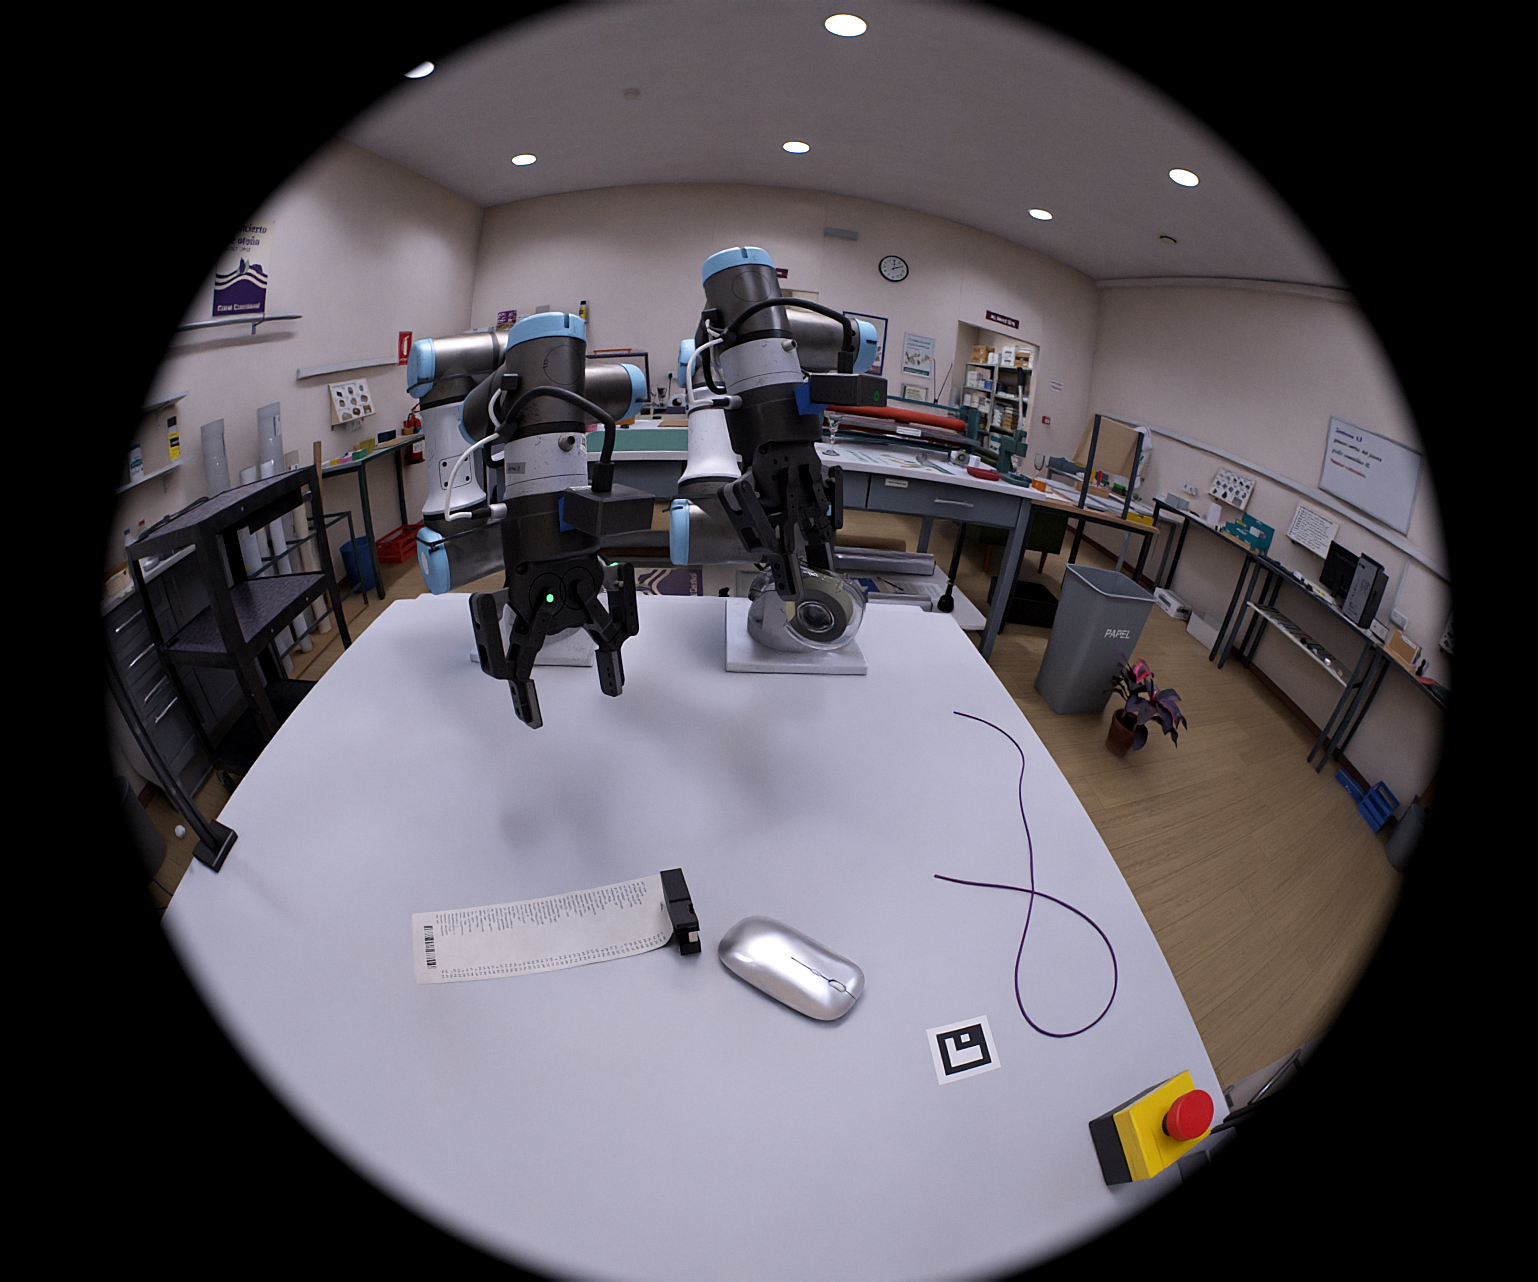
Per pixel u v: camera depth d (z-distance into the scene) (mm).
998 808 486
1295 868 1064
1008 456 1934
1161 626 3121
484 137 1557
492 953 290
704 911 367
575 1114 193
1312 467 1803
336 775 395
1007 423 5774
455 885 336
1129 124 922
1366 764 1356
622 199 3170
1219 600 3023
